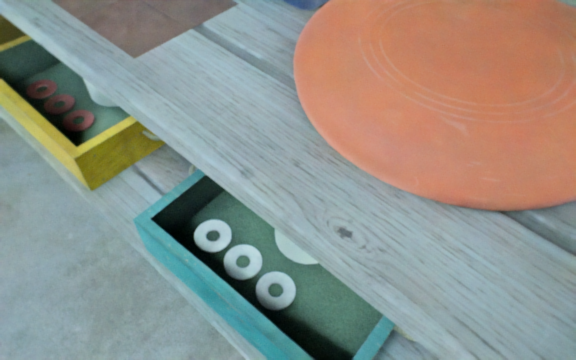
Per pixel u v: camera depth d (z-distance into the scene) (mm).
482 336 223
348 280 254
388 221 266
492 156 260
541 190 258
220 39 394
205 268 610
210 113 323
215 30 393
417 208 273
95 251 864
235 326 637
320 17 354
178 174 838
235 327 641
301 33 358
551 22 349
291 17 408
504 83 301
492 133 270
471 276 244
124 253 862
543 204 267
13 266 840
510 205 265
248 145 304
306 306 662
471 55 320
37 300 799
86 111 916
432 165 261
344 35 334
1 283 818
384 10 357
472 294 238
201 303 677
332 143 300
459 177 259
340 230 261
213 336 764
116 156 805
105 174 810
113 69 353
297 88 327
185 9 411
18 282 820
